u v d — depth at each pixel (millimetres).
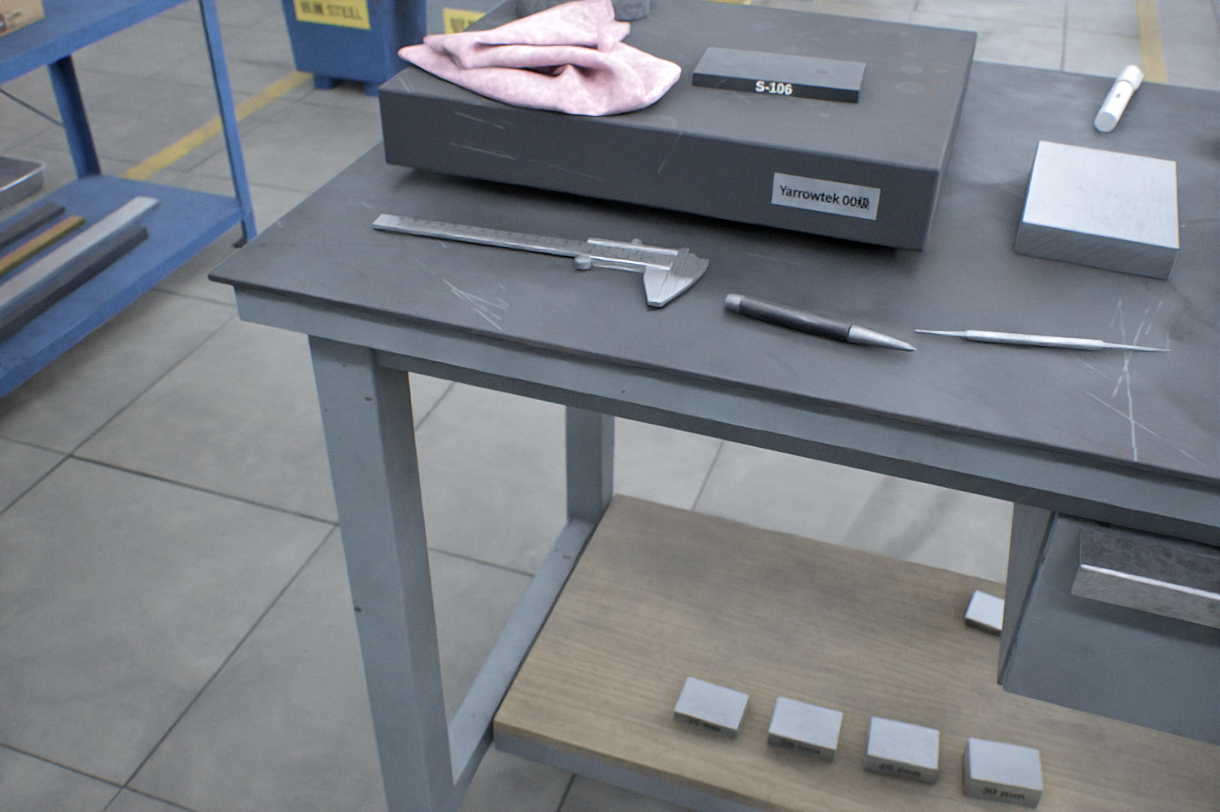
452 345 721
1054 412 632
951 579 1395
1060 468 626
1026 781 1123
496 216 816
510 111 797
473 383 780
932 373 661
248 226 2429
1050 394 646
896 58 890
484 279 742
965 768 1159
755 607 1352
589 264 752
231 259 759
